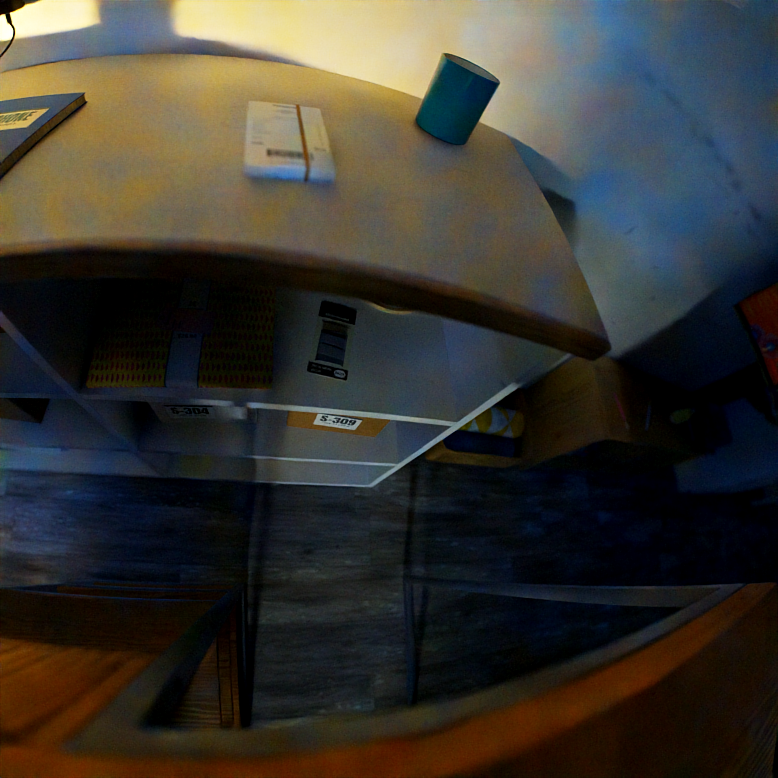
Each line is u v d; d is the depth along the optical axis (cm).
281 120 24.5
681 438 109.9
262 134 23.1
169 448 67.9
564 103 34.5
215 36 26.8
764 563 206.9
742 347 86.8
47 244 16.6
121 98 22.5
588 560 135.5
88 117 20.7
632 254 62.4
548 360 36.6
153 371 42.8
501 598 118.8
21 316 26.1
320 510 109.7
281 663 94.1
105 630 46.4
